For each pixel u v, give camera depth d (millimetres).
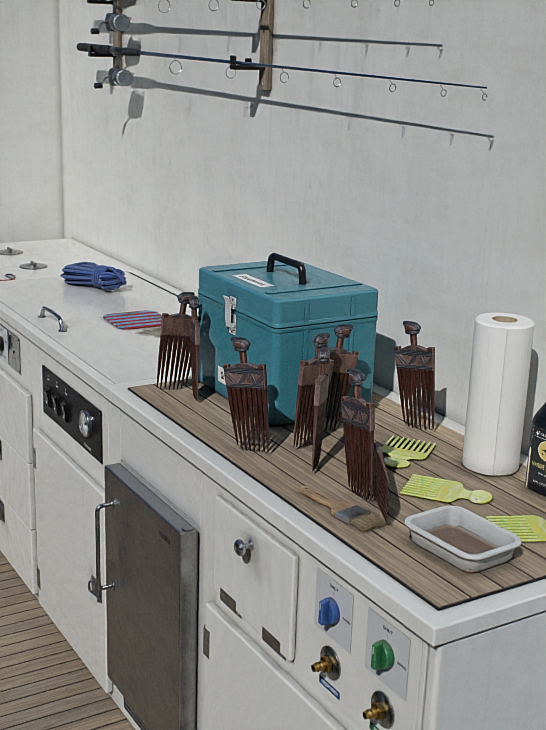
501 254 2055
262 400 1968
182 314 2301
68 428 2662
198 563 2115
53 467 2754
